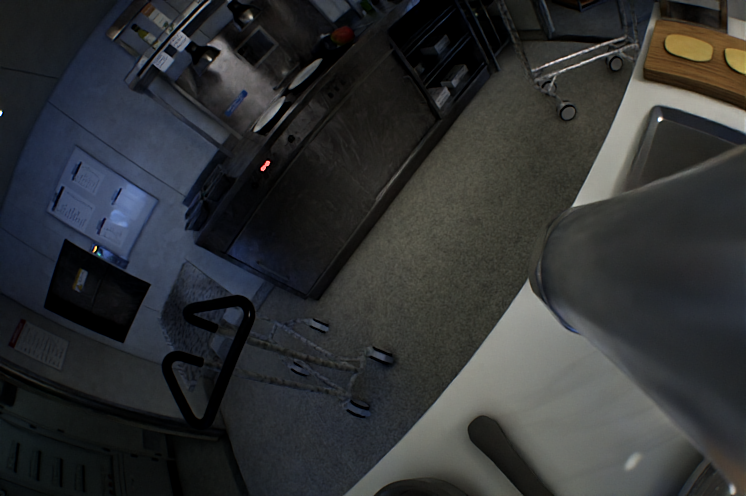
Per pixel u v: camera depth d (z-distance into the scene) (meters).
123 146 1.354
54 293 1.382
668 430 0.210
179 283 1.256
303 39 1.686
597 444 0.259
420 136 1.912
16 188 0.948
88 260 1.509
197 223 1.350
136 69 1.208
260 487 1.505
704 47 0.290
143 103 1.326
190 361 0.706
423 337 1.416
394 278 1.696
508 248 1.361
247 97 1.671
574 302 0.073
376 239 1.933
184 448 2.202
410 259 1.691
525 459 0.303
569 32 1.738
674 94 0.355
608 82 1.360
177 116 1.333
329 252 1.854
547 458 0.288
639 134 0.386
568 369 0.328
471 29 1.707
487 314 1.279
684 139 0.323
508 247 1.364
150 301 1.816
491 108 1.865
